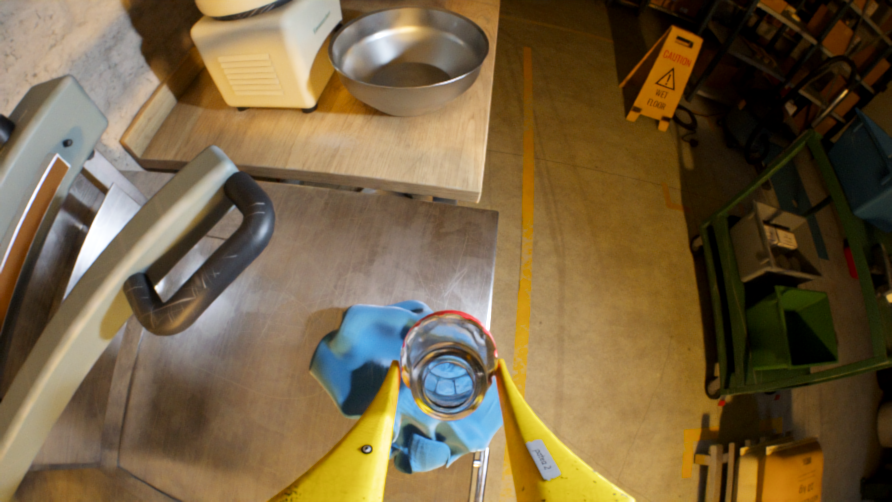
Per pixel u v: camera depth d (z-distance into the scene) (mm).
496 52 1924
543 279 1305
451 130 485
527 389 1124
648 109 1682
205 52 357
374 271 343
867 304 485
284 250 344
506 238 1368
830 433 1029
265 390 282
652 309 1284
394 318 303
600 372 1163
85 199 327
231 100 445
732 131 1709
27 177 119
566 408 1102
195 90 504
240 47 355
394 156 457
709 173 1664
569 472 96
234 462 248
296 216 362
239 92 428
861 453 950
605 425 1080
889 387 1047
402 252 354
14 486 60
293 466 255
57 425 147
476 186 445
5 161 98
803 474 651
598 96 1828
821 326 886
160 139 450
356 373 295
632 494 968
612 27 2280
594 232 1416
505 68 1854
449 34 511
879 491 723
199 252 333
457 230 370
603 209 1472
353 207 372
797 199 1695
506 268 1313
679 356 1203
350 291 332
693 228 1481
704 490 962
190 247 137
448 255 357
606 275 1333
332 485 90
